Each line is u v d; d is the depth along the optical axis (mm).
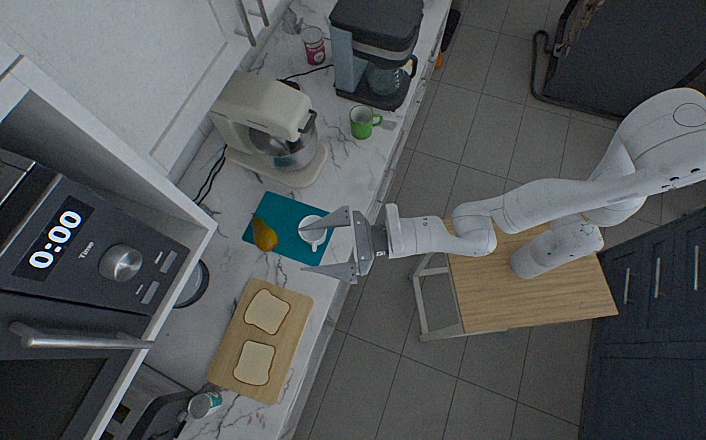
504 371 1791
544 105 2403
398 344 1848
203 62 664
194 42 626
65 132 361
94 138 343
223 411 934
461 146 2293
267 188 1179
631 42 1892
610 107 2296
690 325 1243
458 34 2662
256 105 896
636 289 1574
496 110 2394
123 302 458
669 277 1411
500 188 2175
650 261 1547
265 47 1416
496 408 1730
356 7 1018
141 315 504
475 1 2791
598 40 1945
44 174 323
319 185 1180
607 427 1478
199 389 955
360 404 1747
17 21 376
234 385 943
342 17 1004
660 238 1534
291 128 903
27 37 389
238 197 1169
